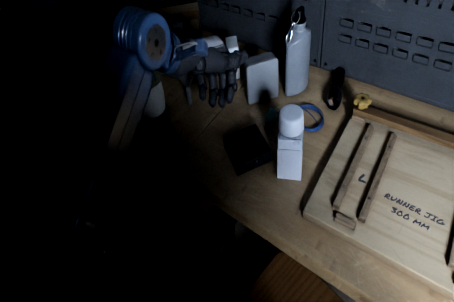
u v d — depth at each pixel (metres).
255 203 0.822
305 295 1.211
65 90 0.933
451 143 0.808
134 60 0.590
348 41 1.021
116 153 0.605
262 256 1.864
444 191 0.759
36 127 0.845
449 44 0.938
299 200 0.812
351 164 0.823
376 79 1.026
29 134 0.830
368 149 0.861
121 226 0.838
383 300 0.649
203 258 1.387
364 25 0.971
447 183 0.771
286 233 0.761
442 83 0.916
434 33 0.875
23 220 0.871
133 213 0.860
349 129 0.912
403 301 0.644
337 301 1.186
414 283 0.662
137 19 0.591
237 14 1.246
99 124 0.587
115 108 0.583
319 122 0.972
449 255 0.666
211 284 1.800
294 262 1.292
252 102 1.055
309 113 0.986
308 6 1.058
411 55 0.933
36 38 1.082
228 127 1.006
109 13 1.267
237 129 0.995
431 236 0.697
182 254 1.123
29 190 0.942
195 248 0.925
